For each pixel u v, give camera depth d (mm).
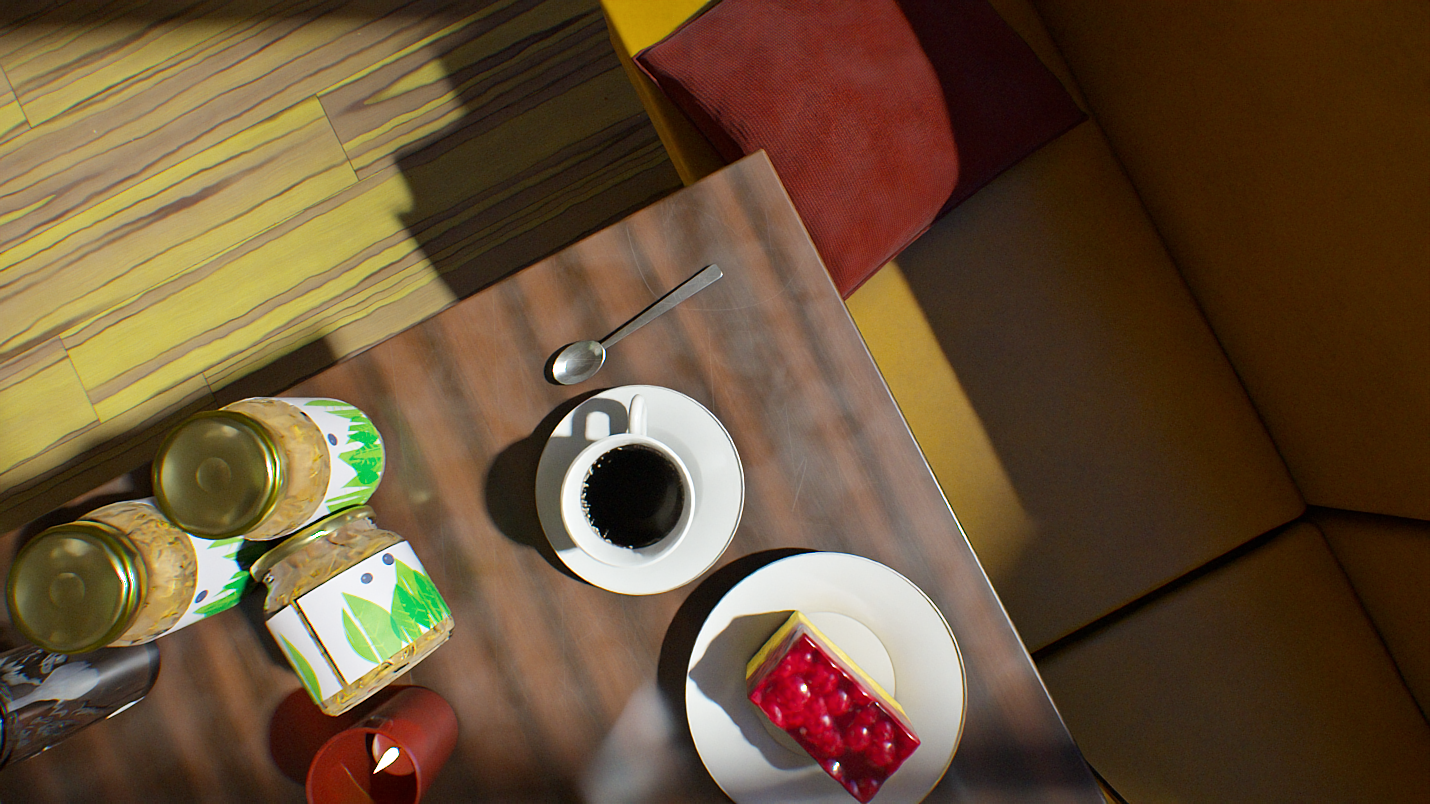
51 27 1237
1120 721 723
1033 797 444
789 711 392
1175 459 732
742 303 458
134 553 357
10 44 1237
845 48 647
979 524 732
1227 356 742
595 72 1224
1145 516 731
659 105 753
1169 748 722
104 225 1223
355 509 406
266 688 452
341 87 1227
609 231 461
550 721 449
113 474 1207
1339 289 590
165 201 1223
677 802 447
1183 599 728
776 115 654
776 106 653
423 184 1220
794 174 661
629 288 459
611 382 457
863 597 437
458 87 1225
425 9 1231
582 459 388
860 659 443
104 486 458
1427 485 600
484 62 1227
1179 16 605
